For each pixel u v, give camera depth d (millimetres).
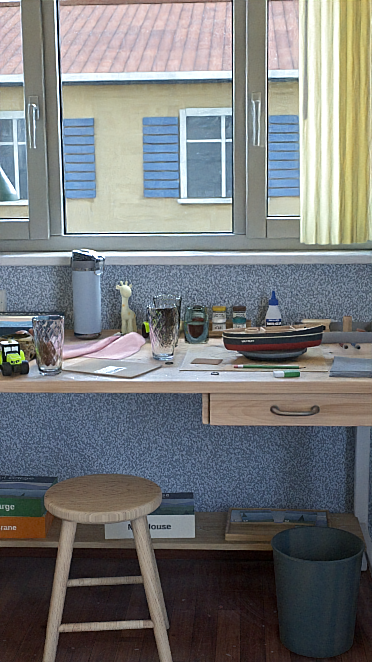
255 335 2439
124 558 3091
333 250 2944
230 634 2592
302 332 2465
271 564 3036
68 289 2957
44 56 2911
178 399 2996
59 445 3048
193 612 2721
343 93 2741
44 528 2789
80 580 2558
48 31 2898
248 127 2890
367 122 2763
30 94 2913
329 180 2785
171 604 2771
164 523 2777
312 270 2900
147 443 3029
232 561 3063
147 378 2280
